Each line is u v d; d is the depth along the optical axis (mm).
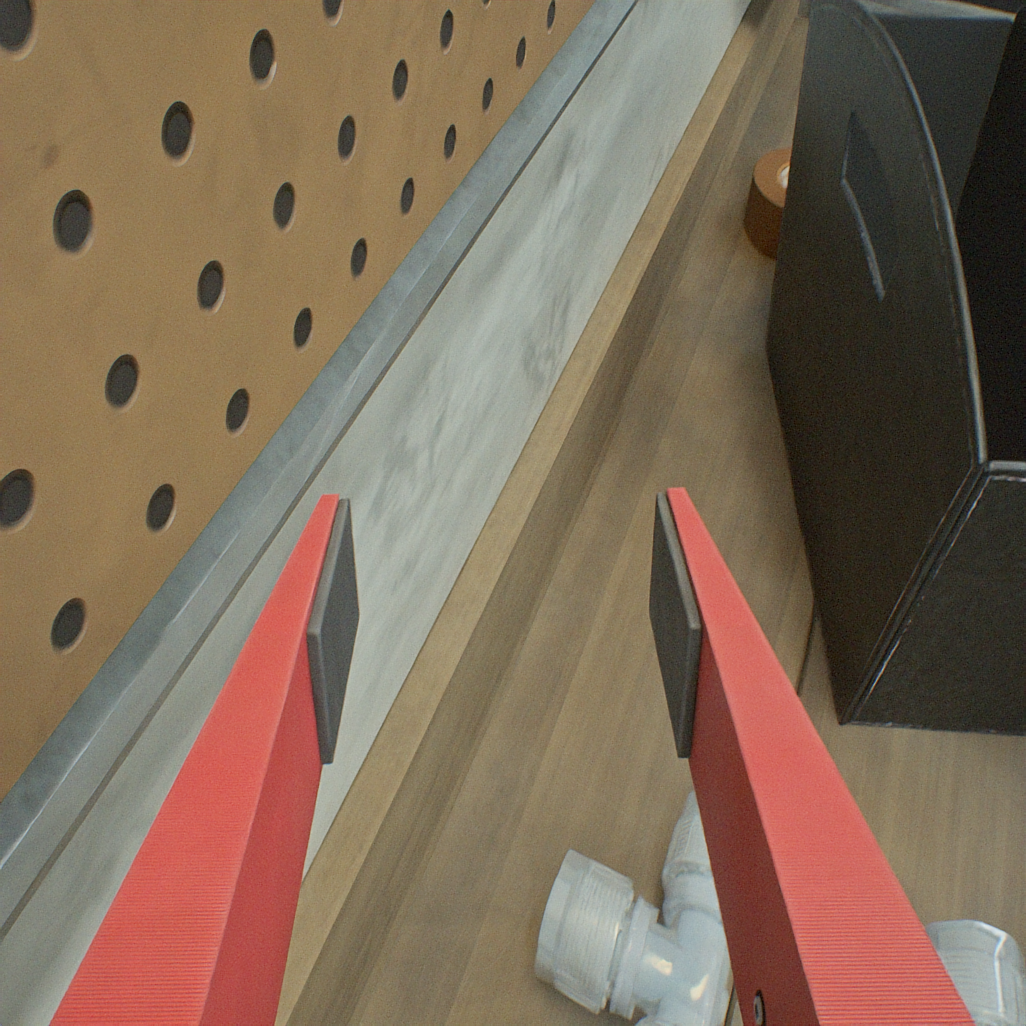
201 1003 85
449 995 414
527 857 451
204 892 94
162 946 90
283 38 176
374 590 347
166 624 200
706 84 713
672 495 155
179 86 153
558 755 484
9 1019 210
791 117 875
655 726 494
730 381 656
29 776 177
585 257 509
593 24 373
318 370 219
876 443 441
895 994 85
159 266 160
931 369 378
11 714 153
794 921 91
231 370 187
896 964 87
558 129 413
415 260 277
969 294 599
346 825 362
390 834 379
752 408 639
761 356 672
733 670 120
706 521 579
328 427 242
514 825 461
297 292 202
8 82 124
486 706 476
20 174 129
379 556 343
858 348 469
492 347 403
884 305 433
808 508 557
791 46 961
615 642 525
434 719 397
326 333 219
